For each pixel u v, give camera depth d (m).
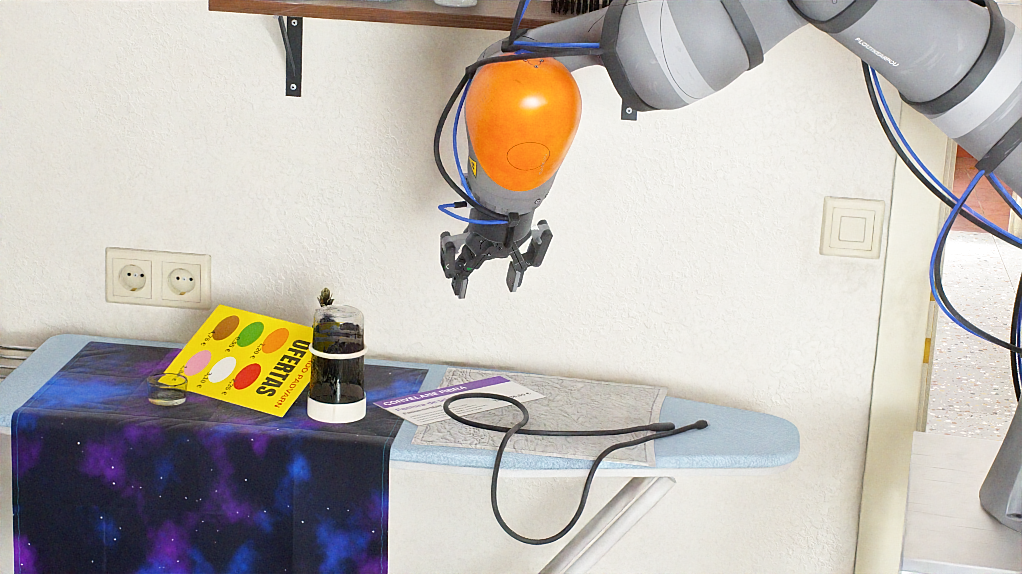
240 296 2.999
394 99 2.893
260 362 2.770
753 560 3.016
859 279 2.885
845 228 2.858
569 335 2.956
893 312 2.879
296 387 2.719
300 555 2.648
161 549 2.672
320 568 2.652
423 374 2.875
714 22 2.276
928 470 2.554
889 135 2.374
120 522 2.667
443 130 2.897
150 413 2.680
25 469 2.665
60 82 2.943
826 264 2.884
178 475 2.640
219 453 2.626
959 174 8.173
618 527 2.710
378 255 2.957
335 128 2.914
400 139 2.908
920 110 2.298
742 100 2.836
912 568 2.299
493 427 2.674
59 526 2.681
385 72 2.884
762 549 3.010
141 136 2.951
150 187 2.970
